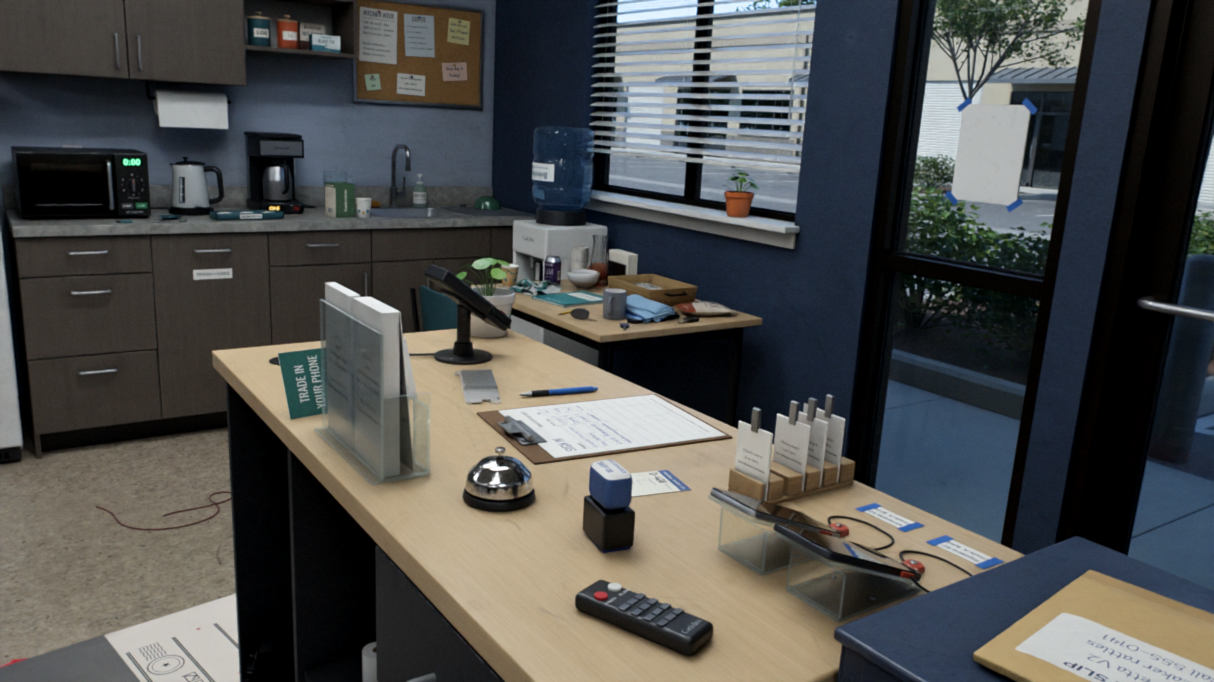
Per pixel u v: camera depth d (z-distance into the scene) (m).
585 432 1.364
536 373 1.677
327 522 1.461
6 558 2.849
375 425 1.163
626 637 0.837
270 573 1.850
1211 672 0.716
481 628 0.843
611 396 1.562
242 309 3.922
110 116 4.016
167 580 2.770
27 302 3.474
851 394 3.128
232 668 2.353
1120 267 2.372
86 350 3.622
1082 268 2.438
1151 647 0.747
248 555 1.817
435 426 1.368
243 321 3.935
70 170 3.619
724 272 3.600
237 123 4.310
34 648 2.399
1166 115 2.293
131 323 3.691
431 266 1.707
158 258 3.695
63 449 3.738
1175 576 0.908
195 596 2.689
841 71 3.037
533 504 1.113
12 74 3.787
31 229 3.416
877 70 2.919
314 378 1.398
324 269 4.082
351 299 1.201
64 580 2.739
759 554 1.013
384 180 4.766
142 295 3.692
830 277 3.157
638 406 1.501
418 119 4.796
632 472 1.230
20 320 3.688
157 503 3.289
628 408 1.488
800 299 3.281
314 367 1.401
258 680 1.764
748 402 3.555
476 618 0.856
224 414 4.070
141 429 3.890
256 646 1.830
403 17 4.617
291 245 3.978
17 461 3.593
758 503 1.003
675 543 1.029
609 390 1.596
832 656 0.824
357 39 4.222
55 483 3.411
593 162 4.394
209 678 2.307
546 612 0.872
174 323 3.782
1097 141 2.376
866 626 0.786
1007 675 0.714
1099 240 2.395
